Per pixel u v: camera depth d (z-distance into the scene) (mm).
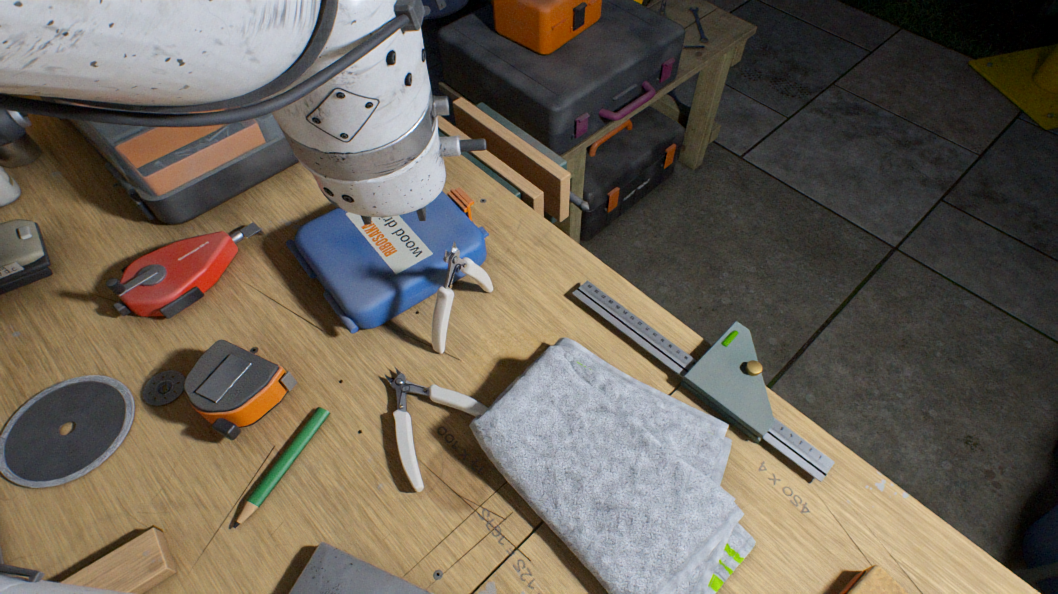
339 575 476
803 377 1579
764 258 1809
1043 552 1262
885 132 2148
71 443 550
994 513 1386
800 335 1654
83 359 602
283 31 163
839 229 1881
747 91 2278
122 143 680
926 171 2035
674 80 1545
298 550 502
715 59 1628
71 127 799
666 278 1761
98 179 746
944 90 2293
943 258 1819
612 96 1373
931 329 1671
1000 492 1414
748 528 518
